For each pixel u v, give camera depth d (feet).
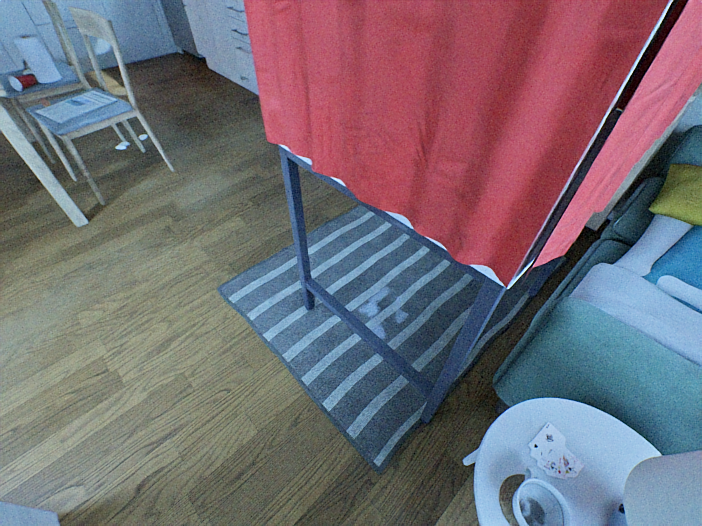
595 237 6.046
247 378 4.272
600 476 2.166
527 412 2.431
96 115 5.840
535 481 1.974
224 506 3.384
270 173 7.335
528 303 5.035
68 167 6.891
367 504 3.403
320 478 3.552
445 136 1.635
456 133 1.593
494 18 1.241
